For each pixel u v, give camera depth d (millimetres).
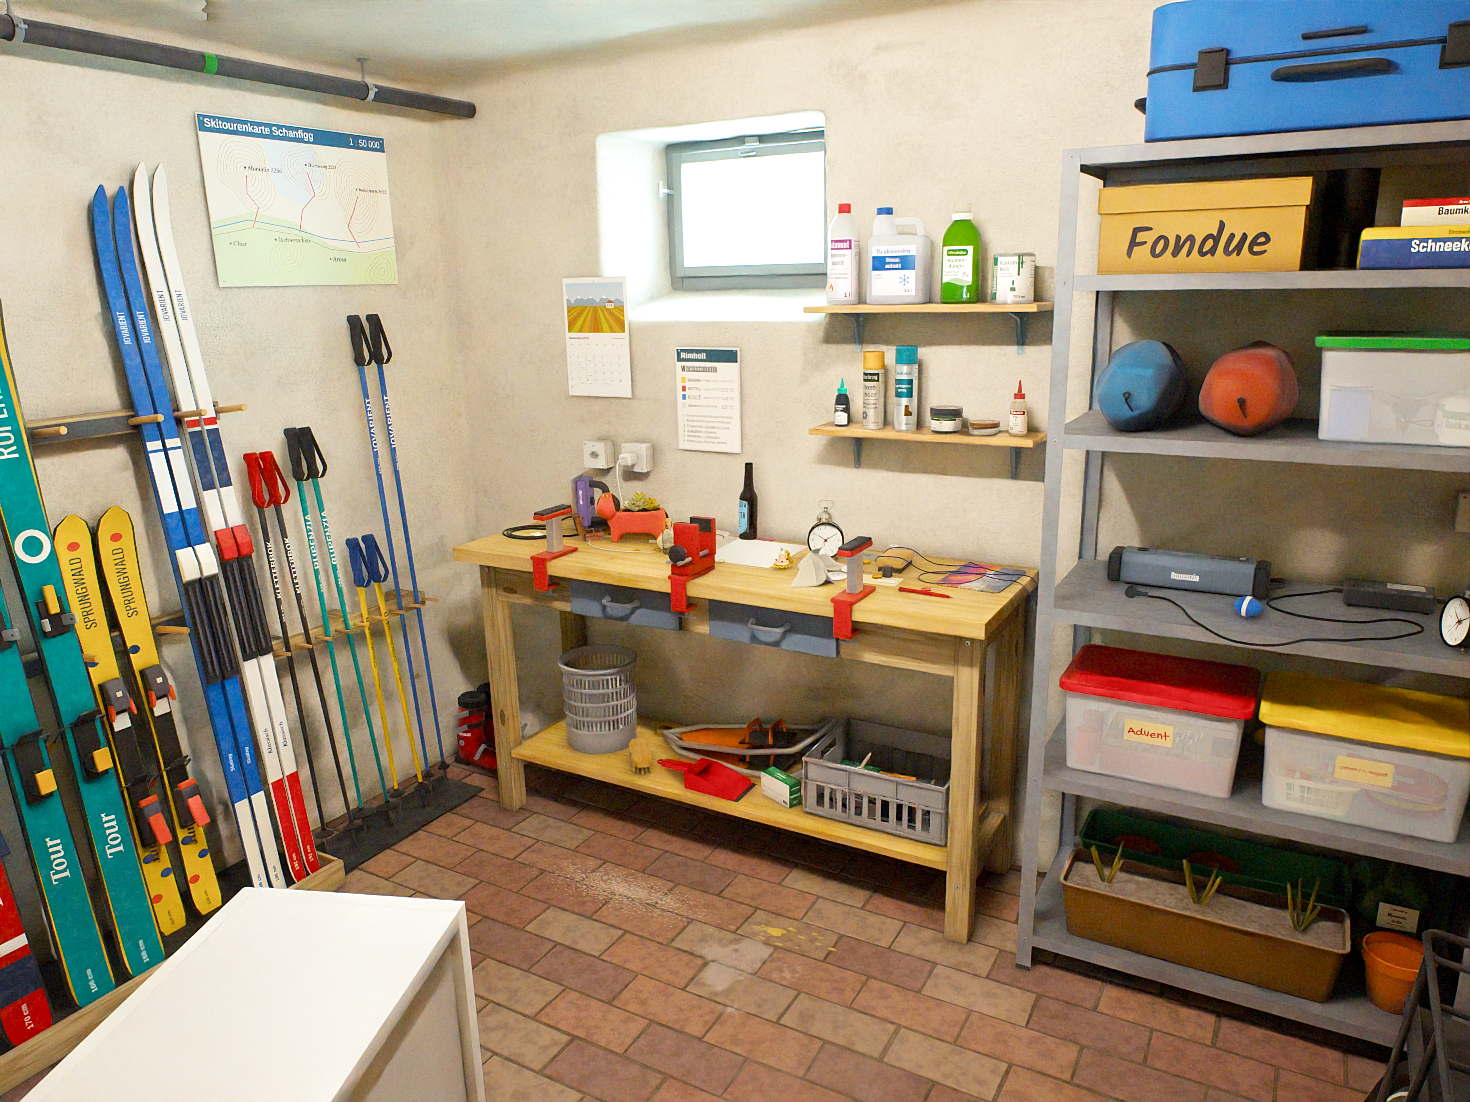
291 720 3101
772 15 2521
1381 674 2352
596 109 3033
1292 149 1827
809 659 3114
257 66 2588
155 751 2631
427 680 3573
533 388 3403
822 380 2884
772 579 2646
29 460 2290
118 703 2511
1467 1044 1213
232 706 2693
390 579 3380
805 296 3083
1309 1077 2126
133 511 2613
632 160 3183
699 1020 2337
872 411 2702
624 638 3461
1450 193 2090
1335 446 1927
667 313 3162
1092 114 2387
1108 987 2414
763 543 3005
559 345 3303
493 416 3510
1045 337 2554
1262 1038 2238
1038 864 2899
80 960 2362
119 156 2479
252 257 2808
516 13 2444
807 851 3025
